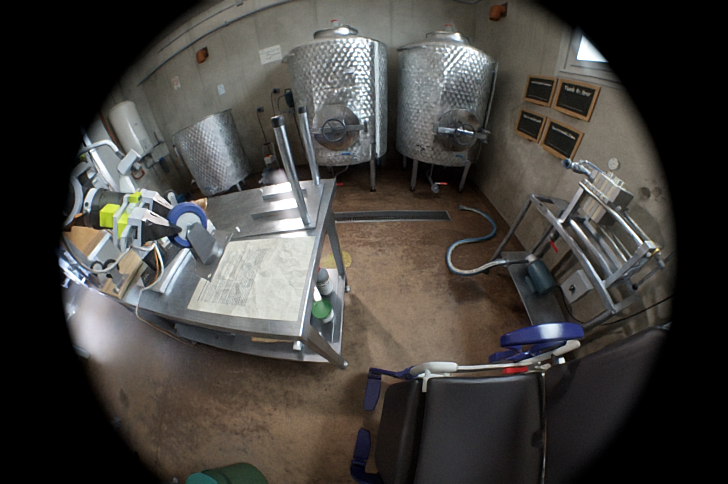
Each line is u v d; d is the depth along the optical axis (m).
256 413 0.734
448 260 1.375
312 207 0.564
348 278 1.347
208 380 0.813
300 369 0.933
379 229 1.684
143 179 1.548
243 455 0.546
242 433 0.637
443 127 1.328
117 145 0.879
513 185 1.406
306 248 0.453
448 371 0.490
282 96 1.787
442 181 2.314
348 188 2.205
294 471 0.535
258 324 0.323
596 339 0.565
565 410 0.219
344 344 1.037
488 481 0.217
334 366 0.951
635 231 0.279
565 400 0.235
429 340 1.031
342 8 0.937
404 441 0.389
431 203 1.952
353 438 0.686
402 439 0.398
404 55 1.087
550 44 0.408
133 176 1.308
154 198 0.175
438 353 0.974
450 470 0.267
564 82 0.495
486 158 1.763
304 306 0.351
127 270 0.396
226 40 0.958
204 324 0.318
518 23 0.506
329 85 1.117
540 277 0.886
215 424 0.633
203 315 0.327
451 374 0.885
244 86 1.556
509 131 1.267
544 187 1.029
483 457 0.274
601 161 0.487
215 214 0.604
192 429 0.564
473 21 0.920
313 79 1.077
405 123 1.602
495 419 0.341
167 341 0.933
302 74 1.056
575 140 0.623
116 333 0.837
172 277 0.399
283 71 1.516
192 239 0.226
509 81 0.996
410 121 1.534
